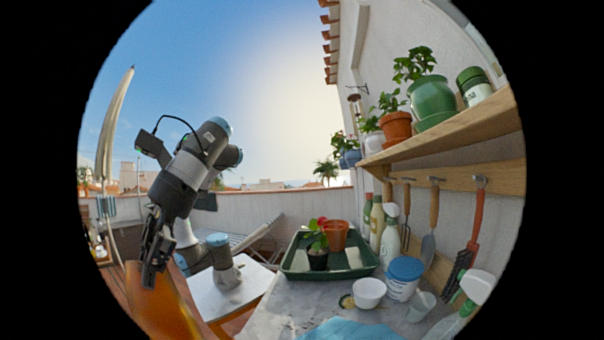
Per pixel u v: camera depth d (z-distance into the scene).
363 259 0.416
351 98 0.768
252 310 0.751
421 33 0.152
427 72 0.224
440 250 0.229
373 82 0.636
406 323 0.102
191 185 0.152
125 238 0.651
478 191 0.095
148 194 0.100
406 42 0.242
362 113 0.756
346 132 1.743
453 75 0.132
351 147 1.008
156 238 0.077
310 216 1.710
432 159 0.306
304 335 0.141
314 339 0.131
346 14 0.567
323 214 1.680
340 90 1.663
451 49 0.089
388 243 0.321
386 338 0.085
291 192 1.772
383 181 0.598
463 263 0.081
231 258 0.396
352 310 0.203
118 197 0.828
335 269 0.389
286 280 0.355
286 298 0.273
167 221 0.107
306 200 1.730
